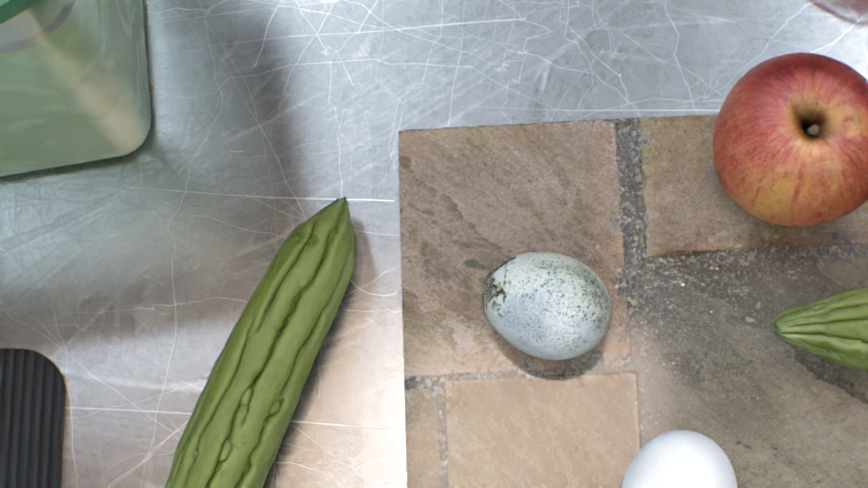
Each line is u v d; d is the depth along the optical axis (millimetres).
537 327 590
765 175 577
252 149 657
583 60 658
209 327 638
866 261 625
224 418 588
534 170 645
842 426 608
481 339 628
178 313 641
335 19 671
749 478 605
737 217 634
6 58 529
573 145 647
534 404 619
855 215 630
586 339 593
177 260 647
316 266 609
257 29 672
